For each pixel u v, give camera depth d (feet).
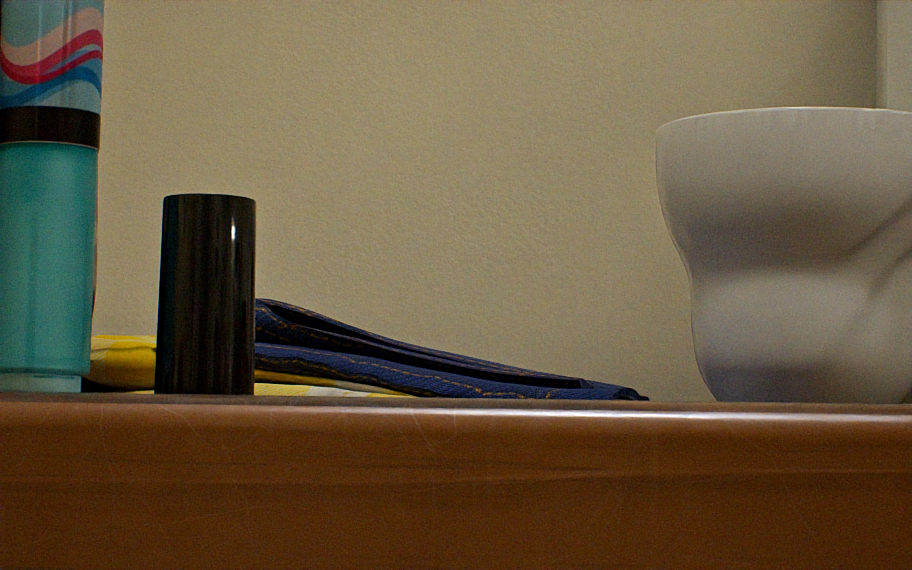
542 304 2.307
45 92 1.052
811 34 2.286
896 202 1.826
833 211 1.817
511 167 2.325
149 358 1.696
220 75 2.386
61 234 1.051
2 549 0.944
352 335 1.731
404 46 2.355
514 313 2.311
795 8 2.291
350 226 2.348
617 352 2.290
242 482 0.929
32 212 1.048
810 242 1.827
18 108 1.054
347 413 0.927
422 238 2.334
